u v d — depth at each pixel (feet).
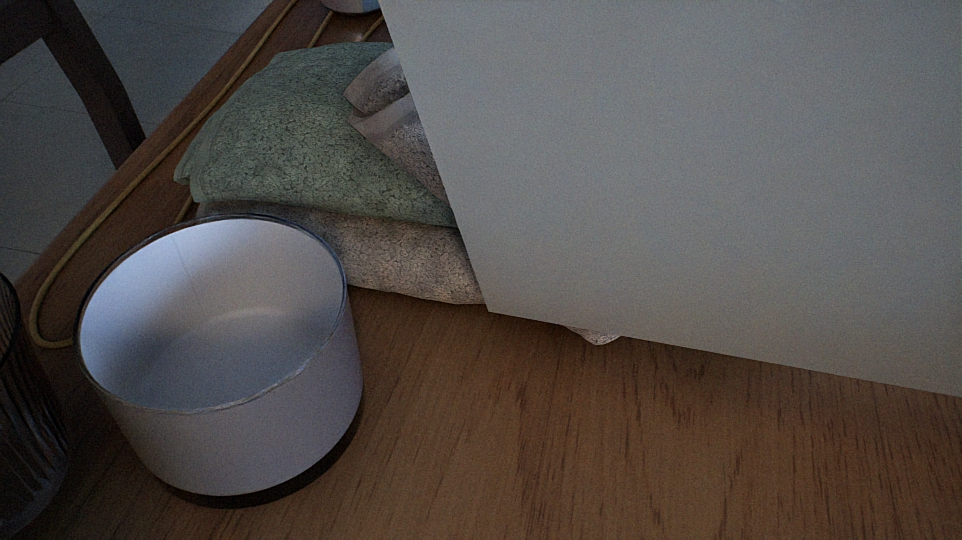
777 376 1.062
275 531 0.888
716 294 0.745
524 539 0.887
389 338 1.099
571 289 0.844
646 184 0.519
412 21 0.381
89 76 2.604
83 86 2.640
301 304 1.072
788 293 0.693
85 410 1.003
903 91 0.353
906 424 1.009
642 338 1.025
